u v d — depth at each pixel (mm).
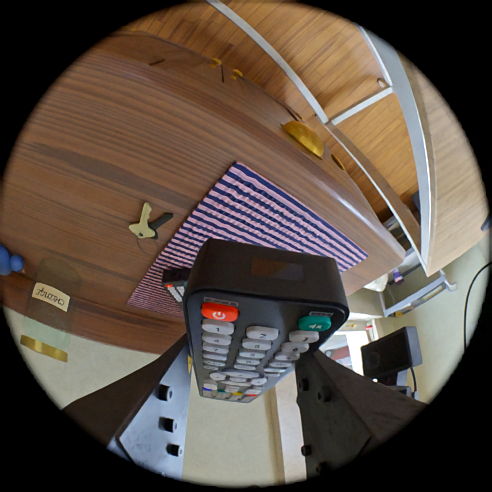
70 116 112
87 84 97
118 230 224
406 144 1045
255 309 55
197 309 58
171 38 577
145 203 196
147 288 331
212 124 146
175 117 137
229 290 52
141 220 210
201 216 217
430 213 238
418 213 1563
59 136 122
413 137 167
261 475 342
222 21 540
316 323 55
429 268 361
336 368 60
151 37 415
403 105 141
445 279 929
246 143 162
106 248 247
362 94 823
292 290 53
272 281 55
